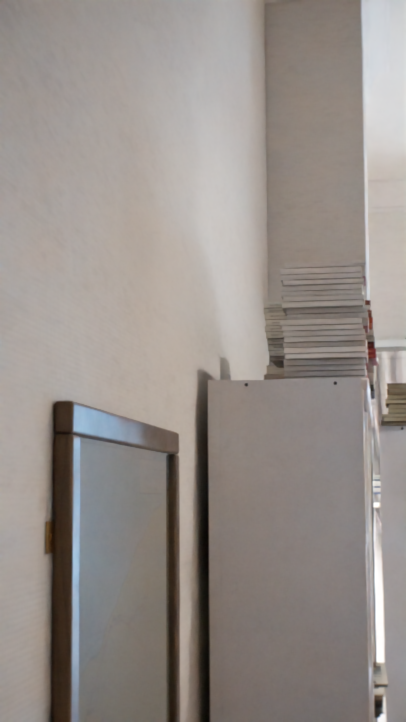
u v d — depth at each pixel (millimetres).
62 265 1284
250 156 3256
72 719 1200
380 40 4483
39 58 1213
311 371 2240
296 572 2140
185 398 2079
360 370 2228
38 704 1162
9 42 1114
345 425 2154
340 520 2138
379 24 4324
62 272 1283
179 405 2015
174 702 1802
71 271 1321
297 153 3727
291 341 2234
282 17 3779
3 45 1096
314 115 3732
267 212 3723
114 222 1544
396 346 6423
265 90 3752
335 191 3697
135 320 1664
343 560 2130
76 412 1241
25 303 1146
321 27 3758
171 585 1821
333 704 2107
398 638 3621
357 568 2125
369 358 2509
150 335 1771
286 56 3764
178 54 2083
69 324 1308
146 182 1766
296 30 3768
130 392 1620
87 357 1385
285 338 2236
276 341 2524
